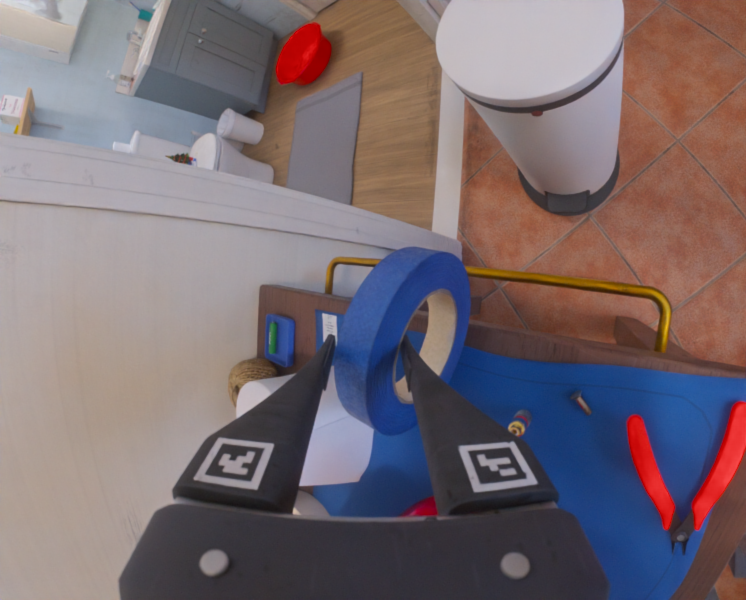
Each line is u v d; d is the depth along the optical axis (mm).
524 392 226
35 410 240
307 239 551
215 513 56
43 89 1031
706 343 579
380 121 1253
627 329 500
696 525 127
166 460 379
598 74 308
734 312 530
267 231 484
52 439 254
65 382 270
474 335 255
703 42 495
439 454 86
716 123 520
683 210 612
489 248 987
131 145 1416
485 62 384
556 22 309
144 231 335
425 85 1108
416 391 126
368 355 158
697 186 579
